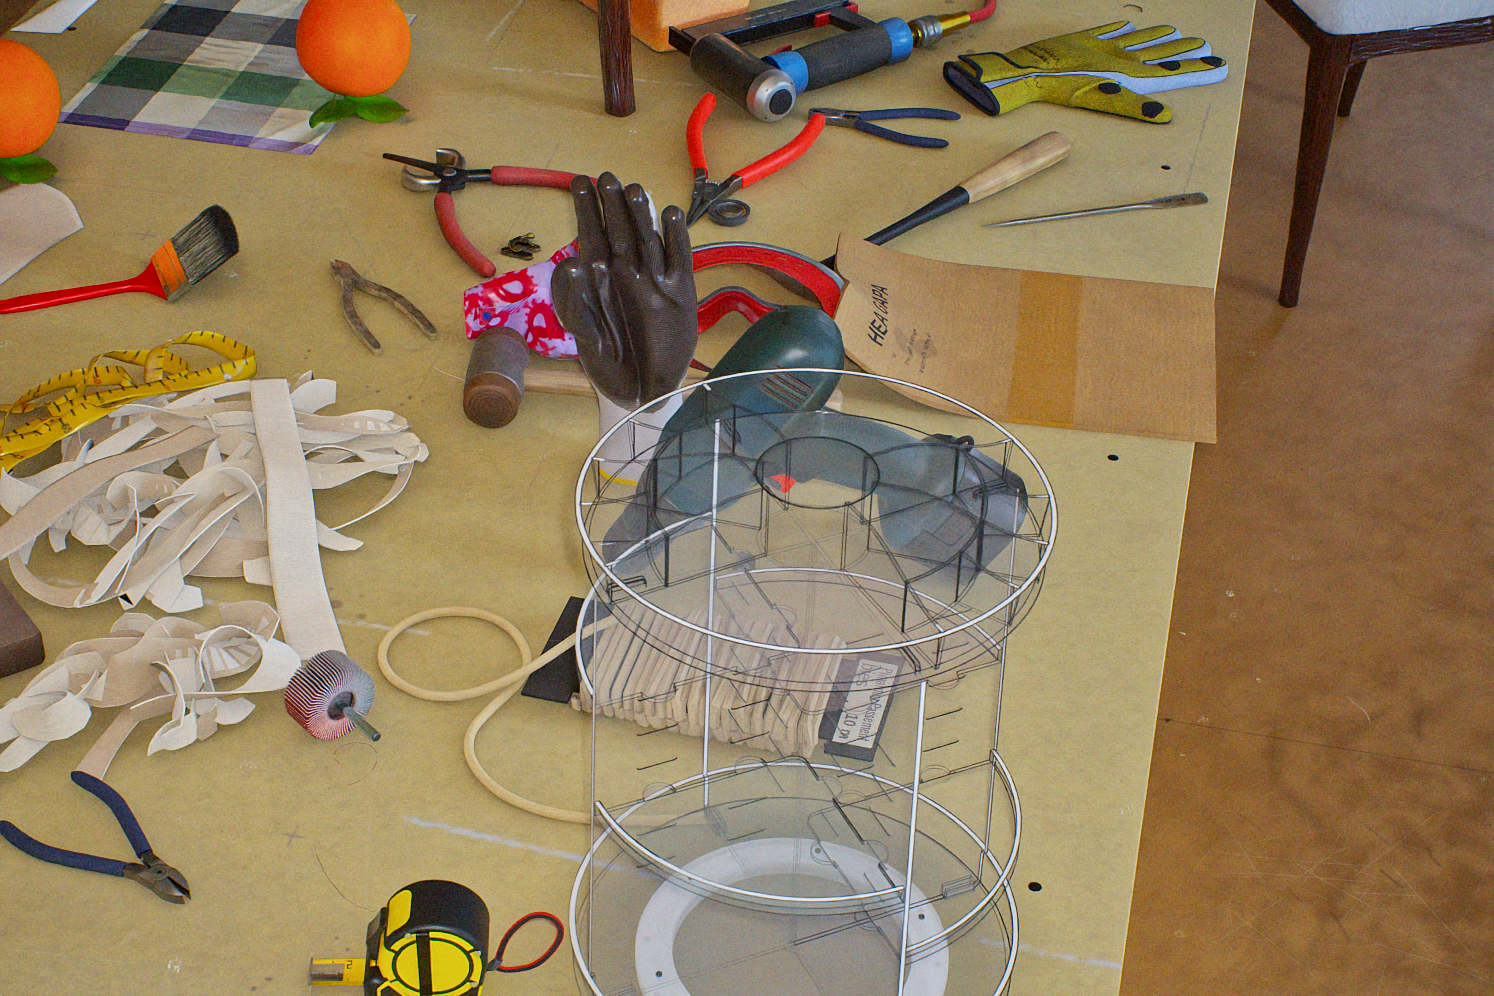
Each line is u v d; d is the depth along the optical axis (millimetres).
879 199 2090
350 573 1669
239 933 1406
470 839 1470
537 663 1565
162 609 1624
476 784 1508
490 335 1830
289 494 1682
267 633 1592
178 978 1378
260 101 2200
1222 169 2146
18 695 1563
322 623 1624
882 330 1866
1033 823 1493
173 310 1925
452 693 1563
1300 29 3361
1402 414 3312
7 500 1691
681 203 2076
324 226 2032
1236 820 2682
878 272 1962
